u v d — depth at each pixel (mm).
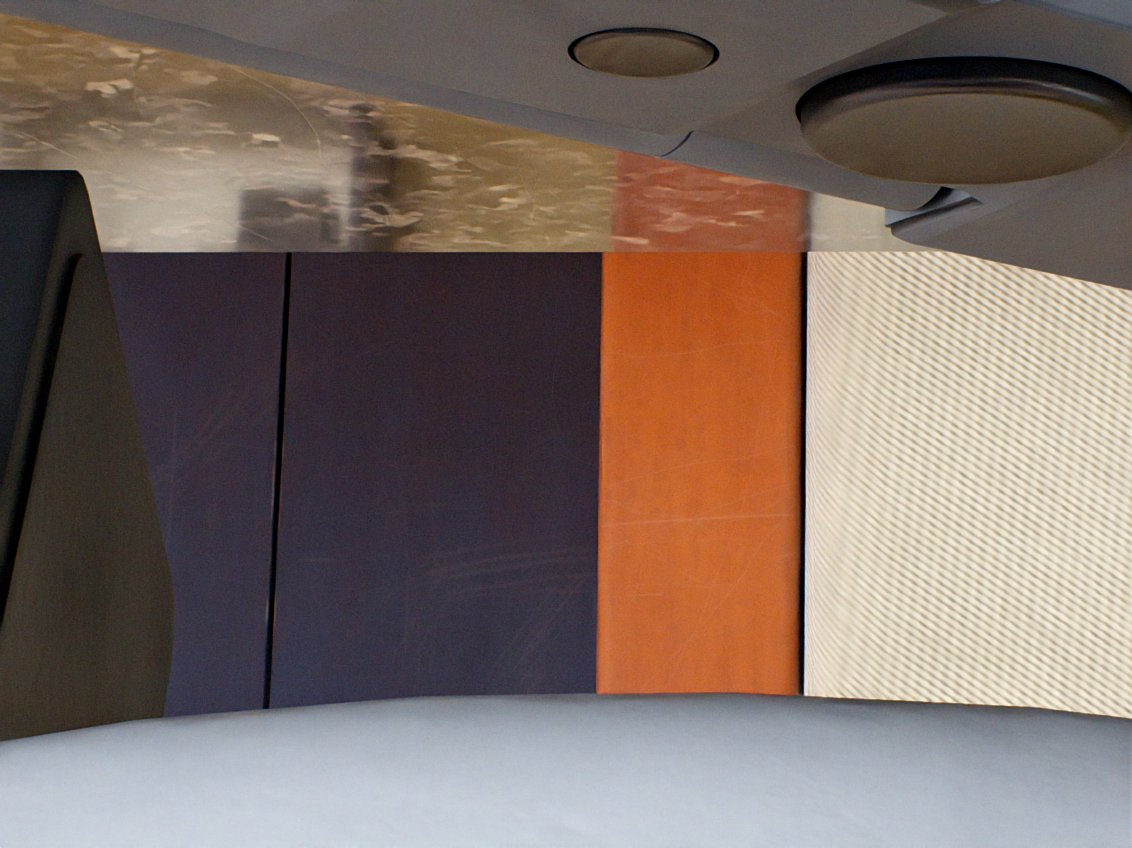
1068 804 50
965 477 507
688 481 525
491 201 337
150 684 90
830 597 511
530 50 105
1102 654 500
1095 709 499
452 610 1753
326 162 325
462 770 51
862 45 104
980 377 508
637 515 525
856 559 509
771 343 525
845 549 510
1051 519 504
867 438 510
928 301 511
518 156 321
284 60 110
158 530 92
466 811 50
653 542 525
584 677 1738
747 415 525
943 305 510
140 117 312
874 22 102
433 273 1795
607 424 528
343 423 1782
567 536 1755
